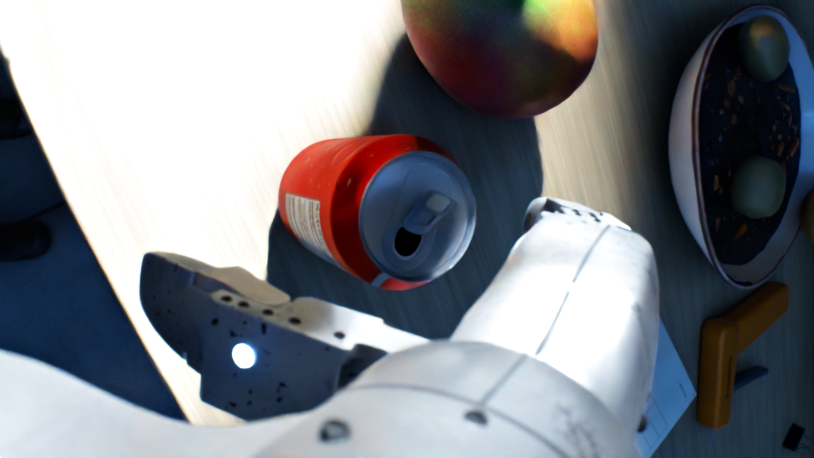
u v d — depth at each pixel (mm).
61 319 1040
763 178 386
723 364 476
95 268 1061
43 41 244
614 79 407
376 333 122
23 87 243
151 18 266
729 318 494
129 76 265
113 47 260
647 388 101
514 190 377
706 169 403
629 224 431
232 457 58
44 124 250
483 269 373
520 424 61
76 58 253
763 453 595
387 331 125
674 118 398
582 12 281
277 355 117
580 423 68
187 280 137
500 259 378
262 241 306
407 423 57
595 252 119
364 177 216
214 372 123
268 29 293
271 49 295
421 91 337
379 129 328
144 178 275
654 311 112
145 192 276
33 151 984
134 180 273
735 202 405
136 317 280
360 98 321
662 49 428
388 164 218
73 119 256
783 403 600
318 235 242
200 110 283
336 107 315
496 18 264
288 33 298
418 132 340
